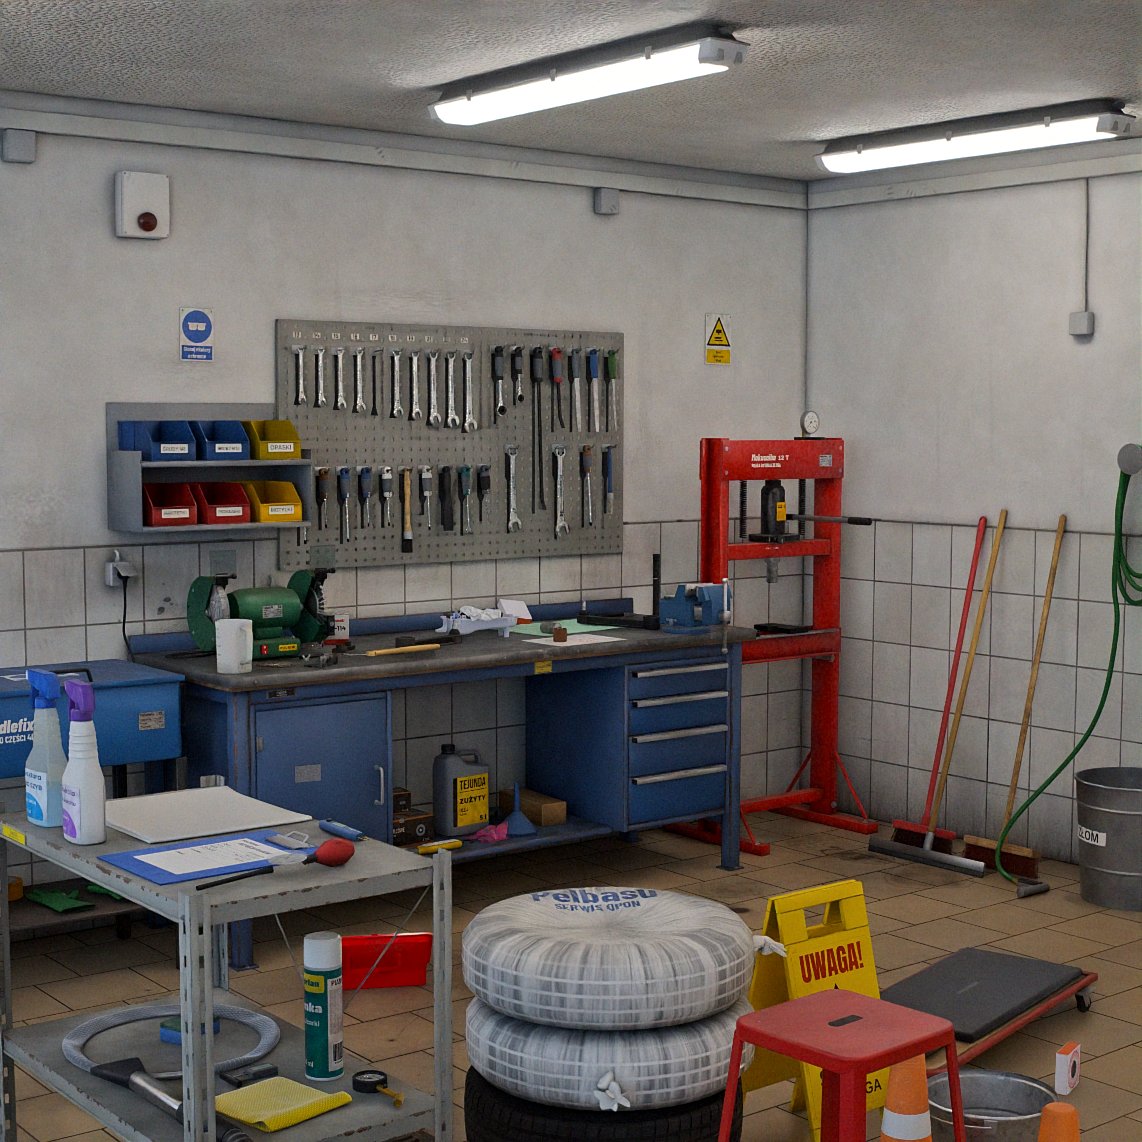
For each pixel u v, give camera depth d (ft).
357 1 14.205
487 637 20.681
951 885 21.057
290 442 19.291
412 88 17.979
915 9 14.407
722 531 22.688
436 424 21.328
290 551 20.236
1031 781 22.481
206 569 19.683
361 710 18.422
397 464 21.031
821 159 21.323
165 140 18.885
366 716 18.464
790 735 25.445
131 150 18.809
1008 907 20.086
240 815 10.645
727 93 18.218
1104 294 21.284
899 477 23.919
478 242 21.605
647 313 23.306
